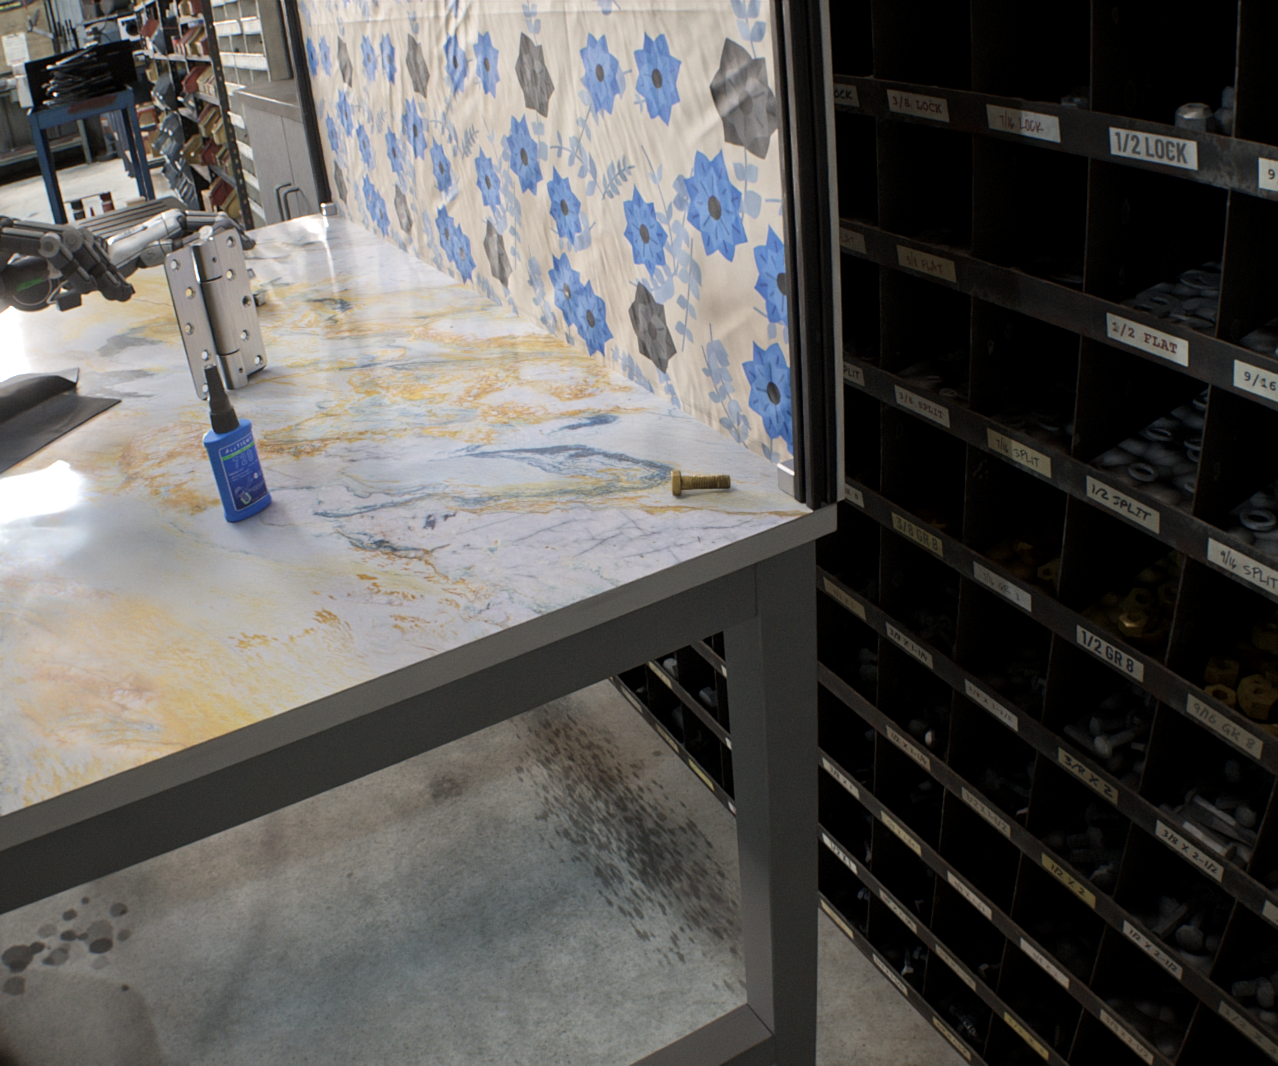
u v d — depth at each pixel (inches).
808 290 24.05
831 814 48.54
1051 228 29.85
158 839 21.51
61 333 48.71
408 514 28.53
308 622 24.36
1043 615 30.61
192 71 163.89
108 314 50.50
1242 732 24.80
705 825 58.06
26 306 42.94
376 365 38.99
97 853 20.88
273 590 25.73
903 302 33.48
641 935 51.75
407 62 44.72
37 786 19.82
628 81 29.20
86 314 51.17
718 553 25.69
